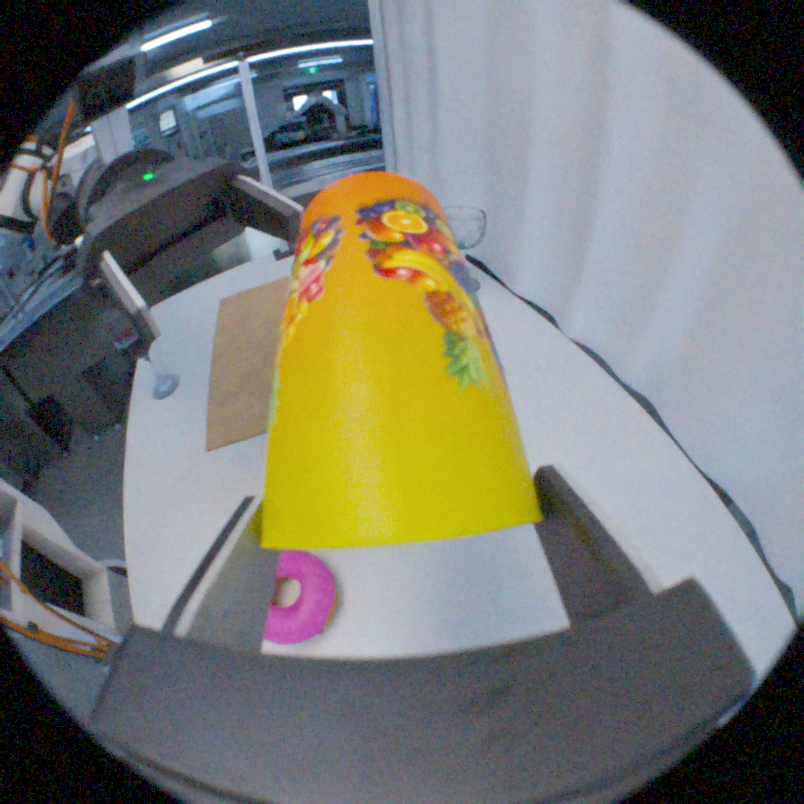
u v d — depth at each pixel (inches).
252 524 3.38
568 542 2.81
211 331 24.00
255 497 3.81
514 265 22.58
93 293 4.88
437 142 23.04
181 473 15.83
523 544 12.65
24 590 5.27
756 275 7.55
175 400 19.45
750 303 8.31
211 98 230.99
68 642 6.10
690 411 13.39
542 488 3.51
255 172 6.57
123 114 4.34
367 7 86.08
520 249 21.21
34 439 42.97
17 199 6.43
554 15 7.70
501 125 16.78
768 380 8.31
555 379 18.22
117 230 4.50
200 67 26.43
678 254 11.02
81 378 43.77
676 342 13.50
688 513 12.02
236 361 21.01
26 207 6.83
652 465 14.06
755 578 8.60
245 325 23.61
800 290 5.56
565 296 19.58
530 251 20.63
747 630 7.08
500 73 13.82
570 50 8.99
